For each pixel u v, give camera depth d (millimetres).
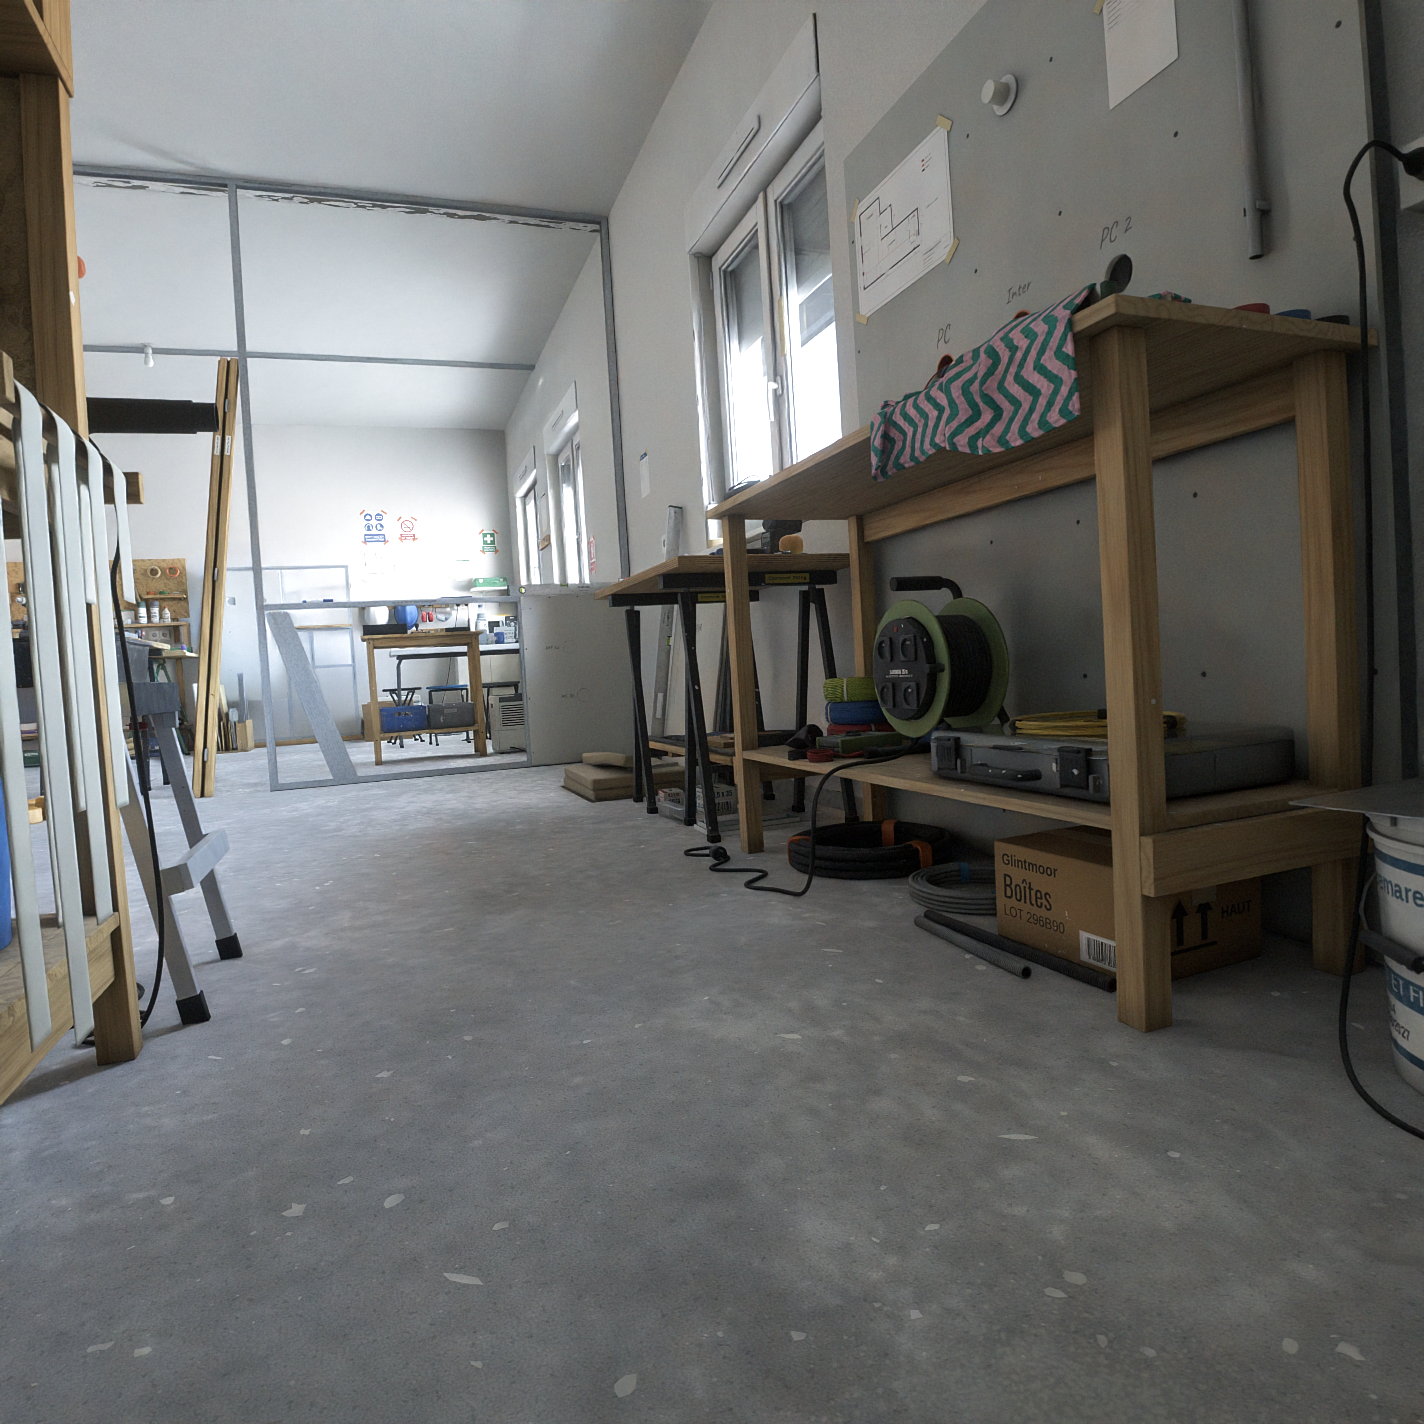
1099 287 1070
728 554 2225
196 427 1317
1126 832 1079
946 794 1430
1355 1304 607
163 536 7911
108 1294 697
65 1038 1253
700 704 2473
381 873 2274
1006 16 1757
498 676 8633
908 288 2153
